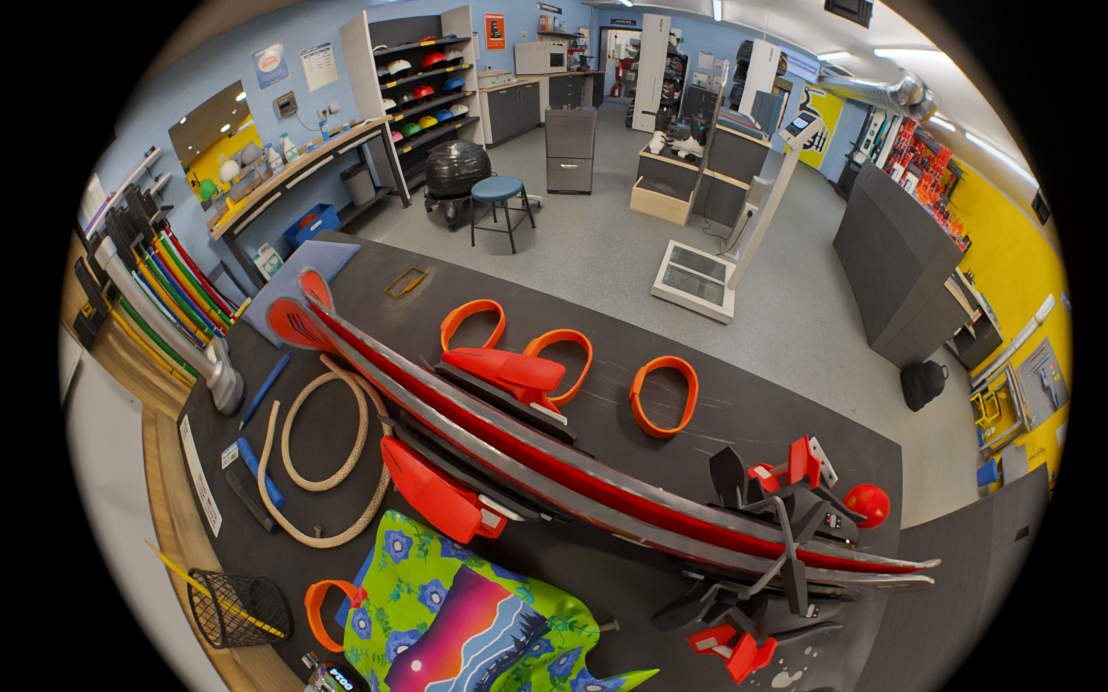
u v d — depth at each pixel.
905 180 1.545
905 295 0.992
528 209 1.791
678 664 0.128
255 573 0.125
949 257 0.577
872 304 1.422
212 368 0.203
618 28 3.656
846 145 3.239
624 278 1.652
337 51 0.970
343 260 0.384
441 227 1.980
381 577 0.153
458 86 2.210
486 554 0.188
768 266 1.814
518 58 2.733
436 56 1.648
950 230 1.240
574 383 0.274
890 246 1.144
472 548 0.190
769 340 1.425
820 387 1.250
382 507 0.201
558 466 0.161
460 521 0.126
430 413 0.159
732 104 2.986
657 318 1.489
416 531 0.174
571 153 1.920
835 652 0.088
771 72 1.973
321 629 0.112
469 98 2.370
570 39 3.397
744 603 0.125
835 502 0.137
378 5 0.873
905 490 0.809
